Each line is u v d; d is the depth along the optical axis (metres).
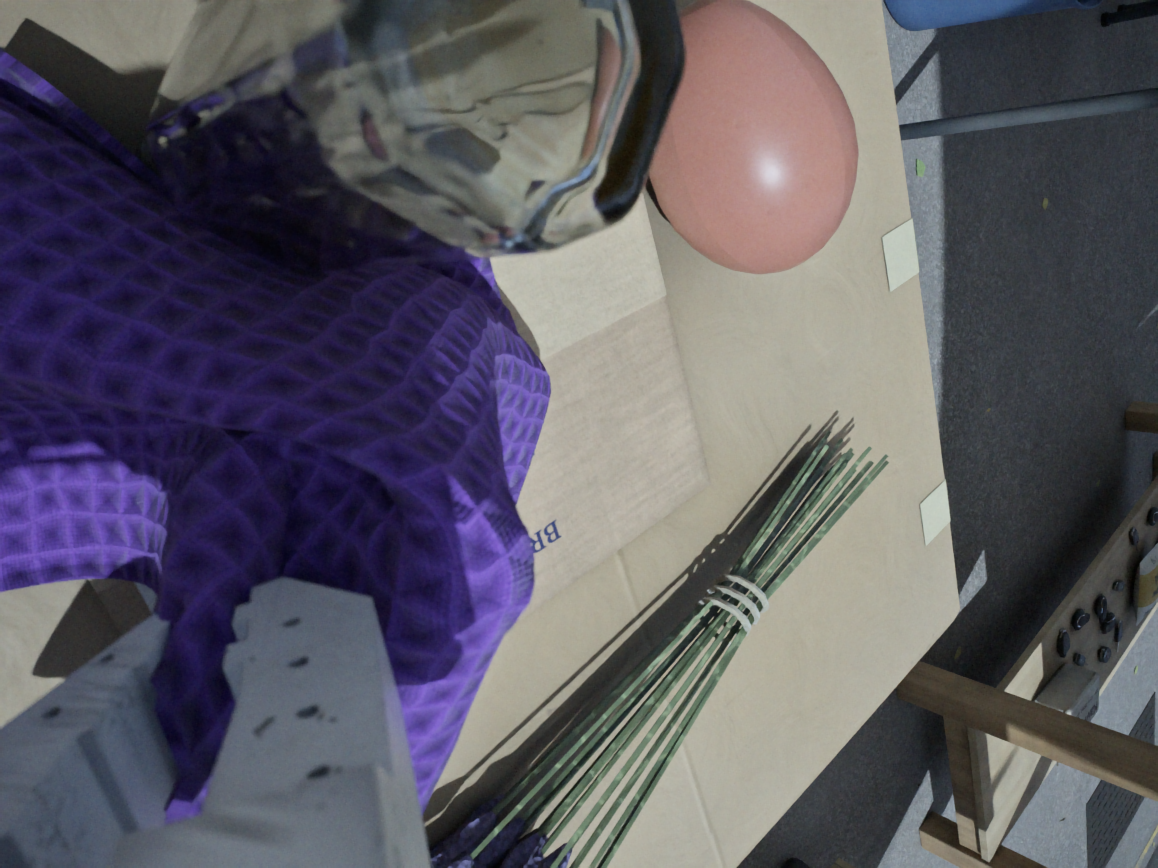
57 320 0.113
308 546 0.122
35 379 0.116
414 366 0.131
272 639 0.095
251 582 0.111
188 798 0.099
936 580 0.421
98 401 0.117
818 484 0.330
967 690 1.778
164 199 0.141
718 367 0.295
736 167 0.221
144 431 0.158
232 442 0.116
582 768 0.283
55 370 0.113
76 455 0.162
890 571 0.391
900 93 1.568
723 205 0.227
